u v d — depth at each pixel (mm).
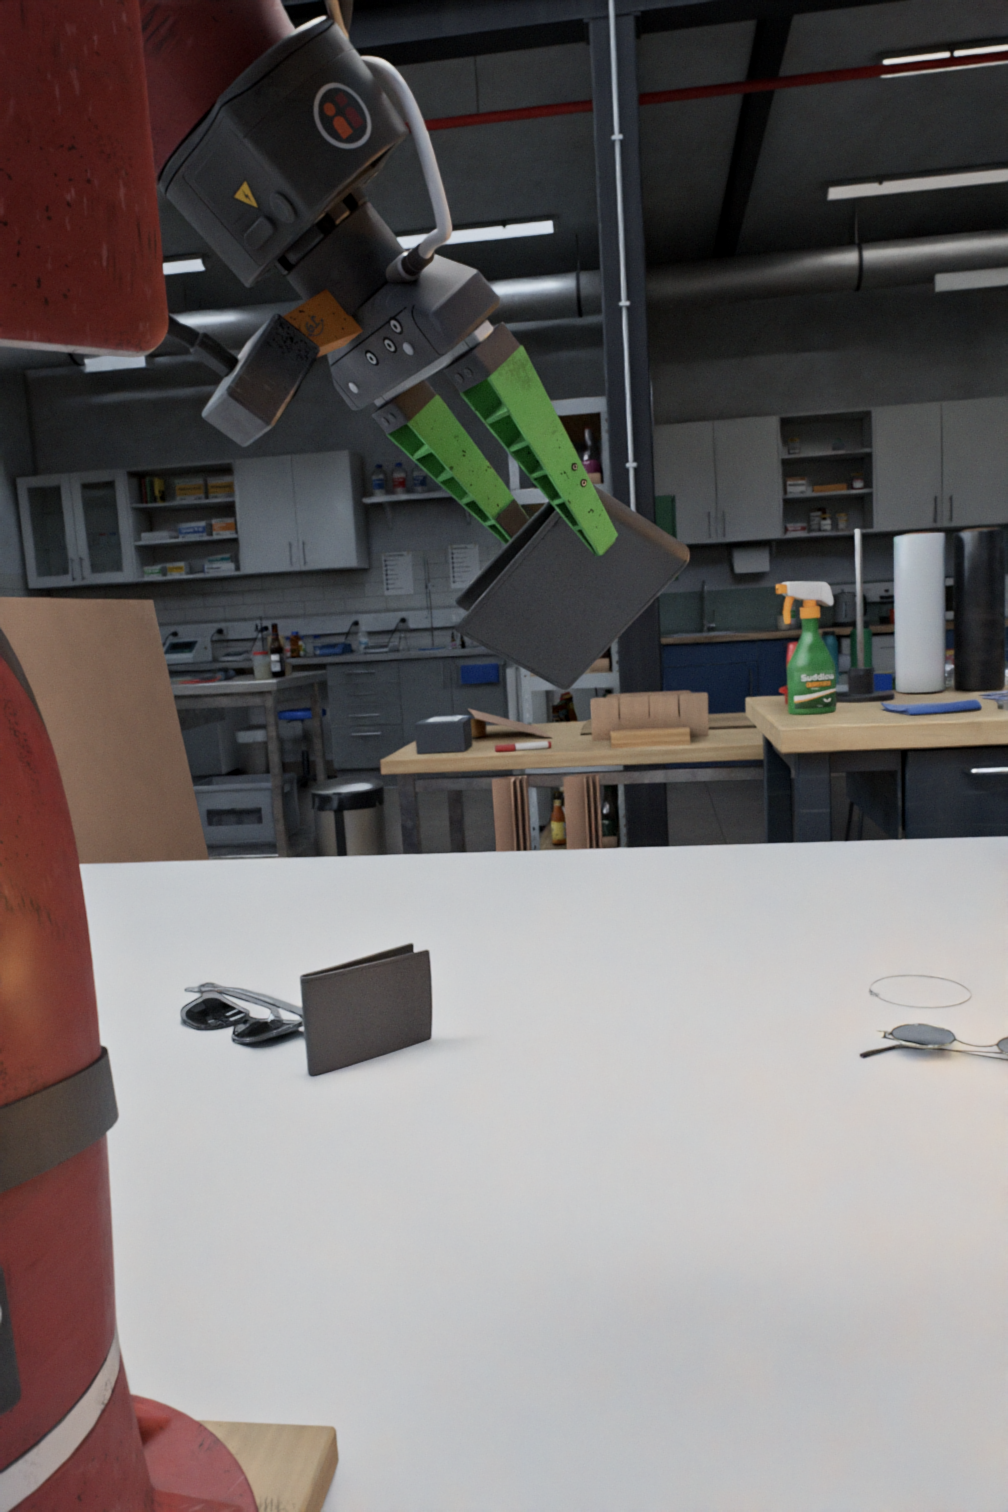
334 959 1050
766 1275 516
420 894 1282
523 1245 553
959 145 5514
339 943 1102
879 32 4361
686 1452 411
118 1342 337
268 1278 537
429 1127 689
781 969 946
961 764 1667
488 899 1241
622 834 4293
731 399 7192
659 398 7250
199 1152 673
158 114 414
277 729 4415
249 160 410
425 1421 435
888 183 5856
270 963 1049
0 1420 276
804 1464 402
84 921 342
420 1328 492
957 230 6814
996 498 6755
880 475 6824
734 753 2431
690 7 3664
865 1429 417
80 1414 301
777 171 5715
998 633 2050
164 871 1492
